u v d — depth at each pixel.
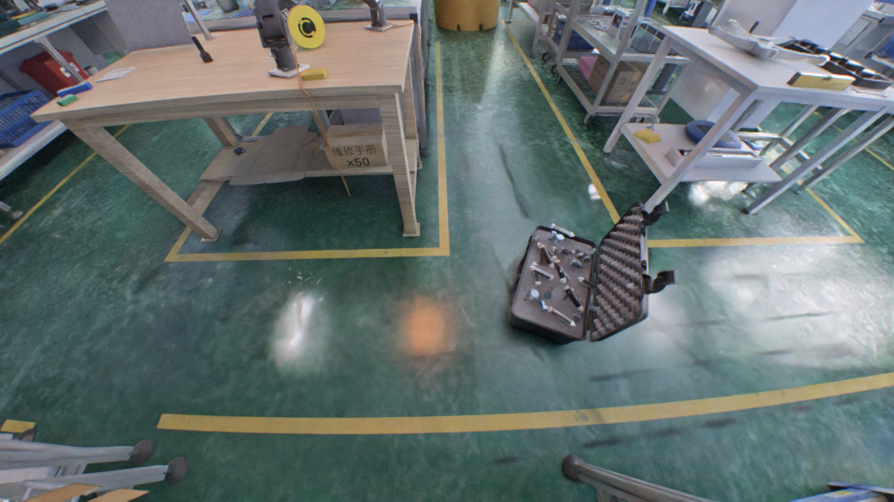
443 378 0.968
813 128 1.171
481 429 0.873
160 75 0.816
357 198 1.523
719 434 0.838
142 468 0.695
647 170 1.668
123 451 0.746
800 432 0.823
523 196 1.523
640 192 1.545
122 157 0.918
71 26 2.006
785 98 0.864
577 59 2.801
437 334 1.064
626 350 1.016
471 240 1.339
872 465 0.745
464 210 1.461
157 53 0.962
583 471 0.720
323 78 0.739
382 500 0.765
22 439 0.796
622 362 0.990
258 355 1.015
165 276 1.226
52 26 1.603
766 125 2.060
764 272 1.213
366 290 1.181
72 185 1.659
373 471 0.807
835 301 1.112
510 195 1.529
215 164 1.389
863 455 0.764
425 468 0.812
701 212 1.450
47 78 1.829
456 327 1.080
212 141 1.911
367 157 1.299
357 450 0.840
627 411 0.893
